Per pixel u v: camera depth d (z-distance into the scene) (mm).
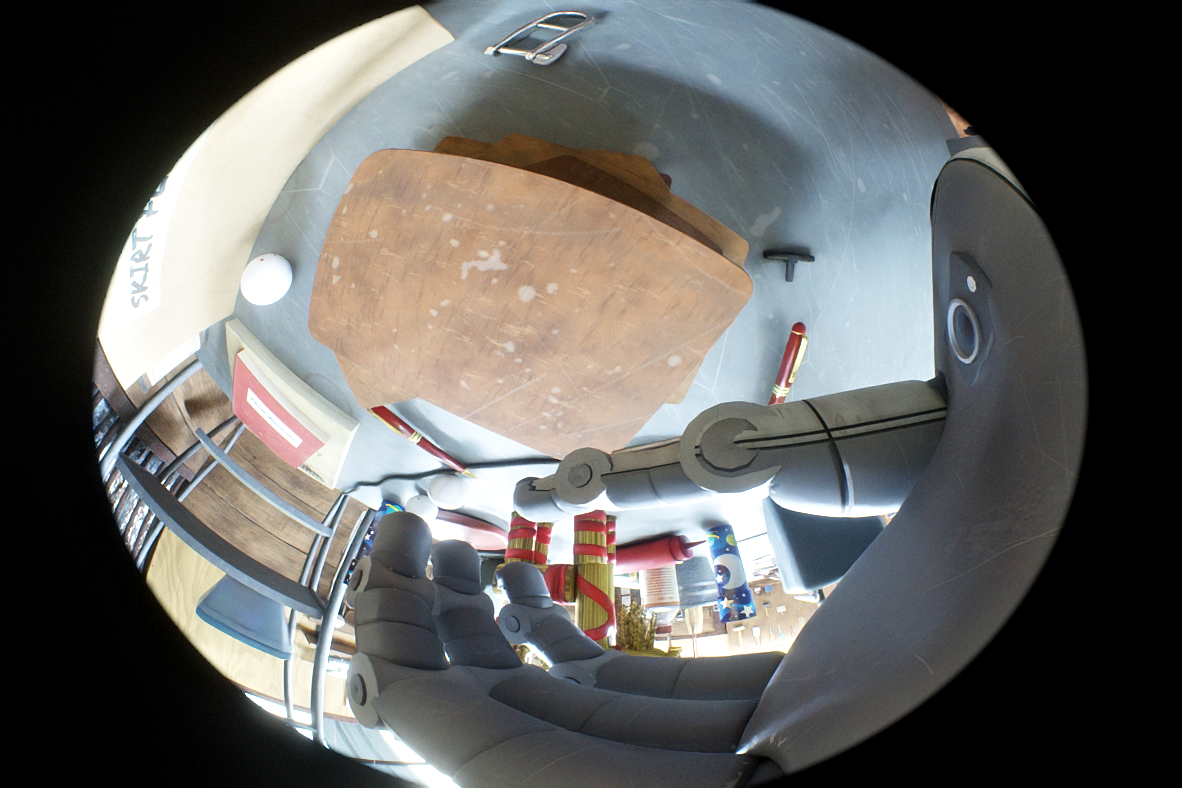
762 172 80
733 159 78
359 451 244
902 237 80
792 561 158
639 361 105
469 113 60
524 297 90
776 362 159
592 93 56
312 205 77
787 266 112
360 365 110
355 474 287
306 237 92
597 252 79
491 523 344
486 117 63
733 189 90
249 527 474
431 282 86
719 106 54
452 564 56
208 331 117
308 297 122
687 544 339
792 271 113
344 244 71
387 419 184
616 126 71
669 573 403
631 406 119
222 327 120
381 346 103
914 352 139
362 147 59
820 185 76
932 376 154
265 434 203
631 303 90
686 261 79
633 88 52
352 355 106
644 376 109
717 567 300
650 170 73
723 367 163
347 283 83
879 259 97
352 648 444
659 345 100
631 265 82
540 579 67
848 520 151
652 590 375
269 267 79
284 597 164
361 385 120
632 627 172
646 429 202
